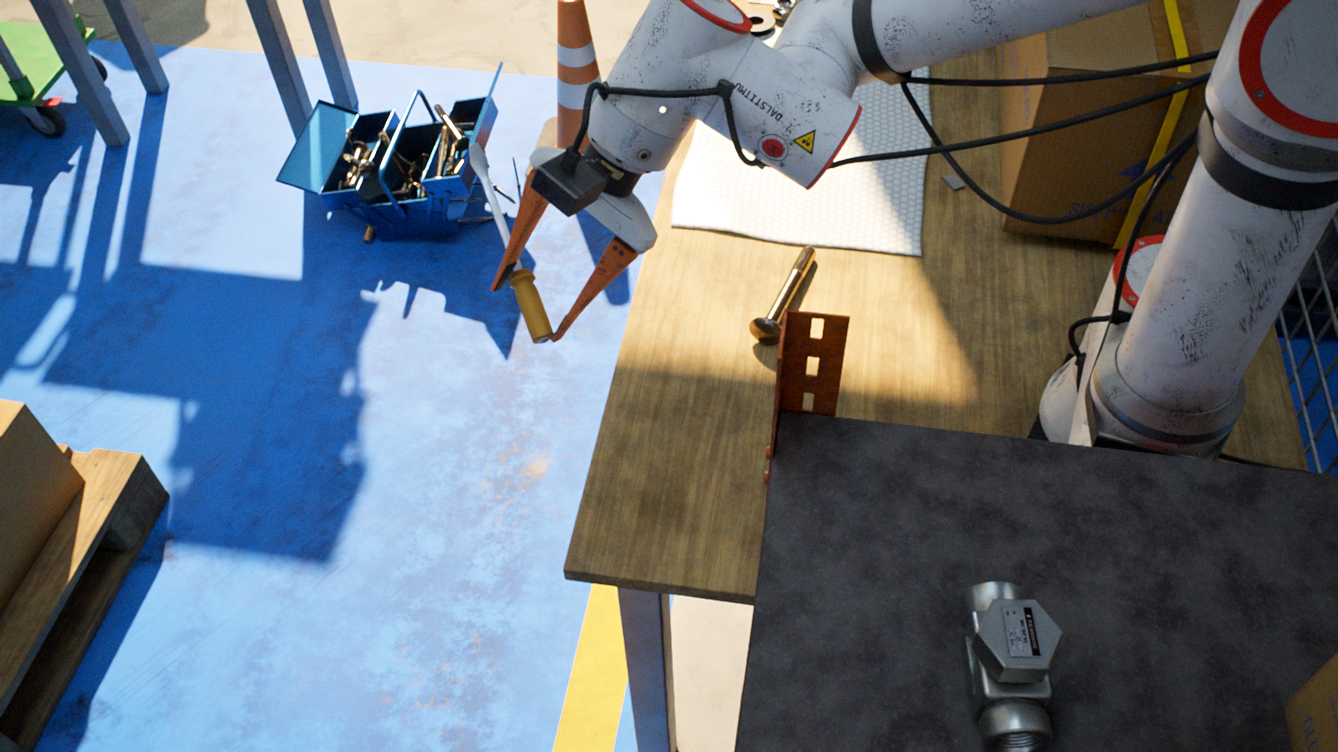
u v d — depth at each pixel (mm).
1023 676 596
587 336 2429
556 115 2927
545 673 1932
